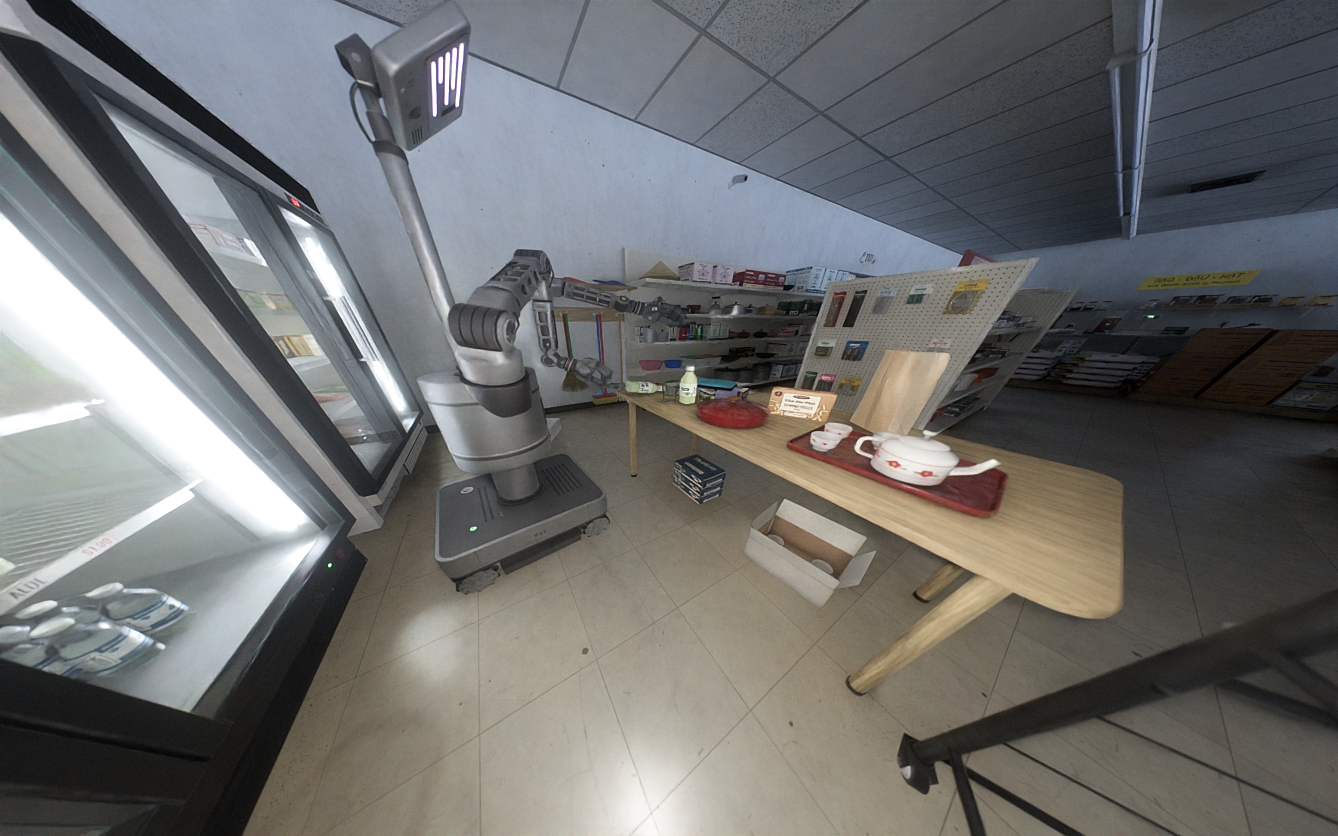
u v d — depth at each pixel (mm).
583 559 1087
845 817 518
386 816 521
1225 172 2782
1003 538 427
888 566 1051
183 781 407
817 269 3290
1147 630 830
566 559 1087
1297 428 2384
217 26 1175
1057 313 2394
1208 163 2622
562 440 2195
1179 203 3510
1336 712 207
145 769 378
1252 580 988
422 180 1665
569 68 1622
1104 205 3560
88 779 335
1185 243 4474
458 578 873
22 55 496
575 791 548
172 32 1137
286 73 1299
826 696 686
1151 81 1701
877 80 1710
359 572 965
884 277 1622
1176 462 1817
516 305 716
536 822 514
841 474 609
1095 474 605
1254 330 2662
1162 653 293
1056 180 2926
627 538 1192
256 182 991
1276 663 235
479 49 1508
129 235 620
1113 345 5215
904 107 1925
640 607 902
